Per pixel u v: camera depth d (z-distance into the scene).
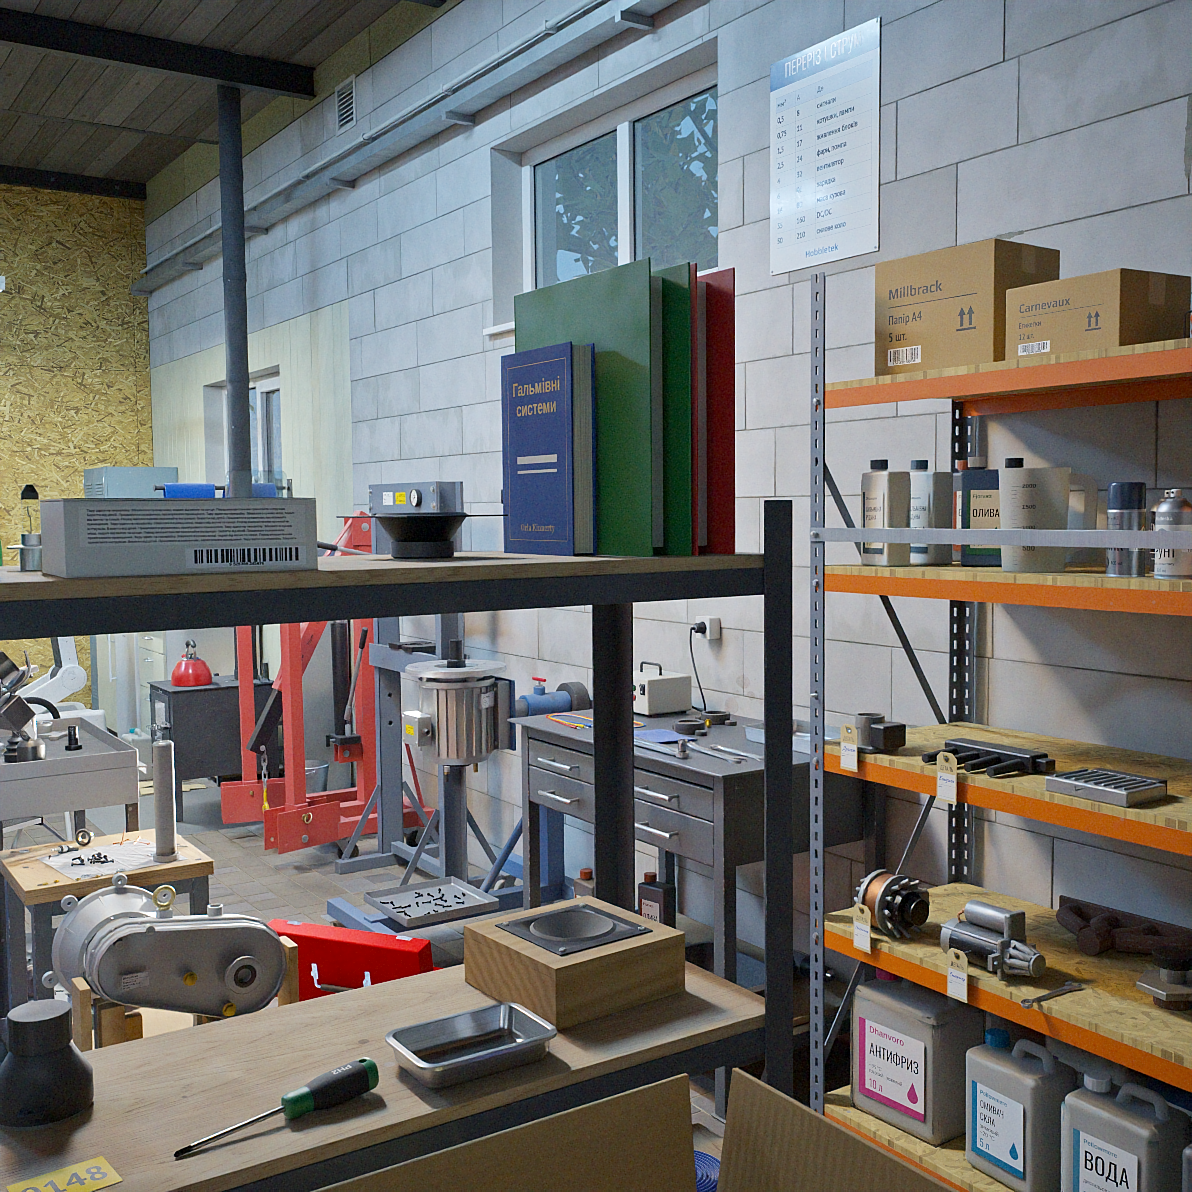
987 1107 2.581
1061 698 2.952
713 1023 1.430
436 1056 1.347
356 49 6.025
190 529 1.108
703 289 1.449
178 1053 1.368
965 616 3.141
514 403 1.511
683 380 1.392
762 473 3.775
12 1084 1.208
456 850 4.990
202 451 8.306
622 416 1.400
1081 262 2.858
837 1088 3.307
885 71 3.312
